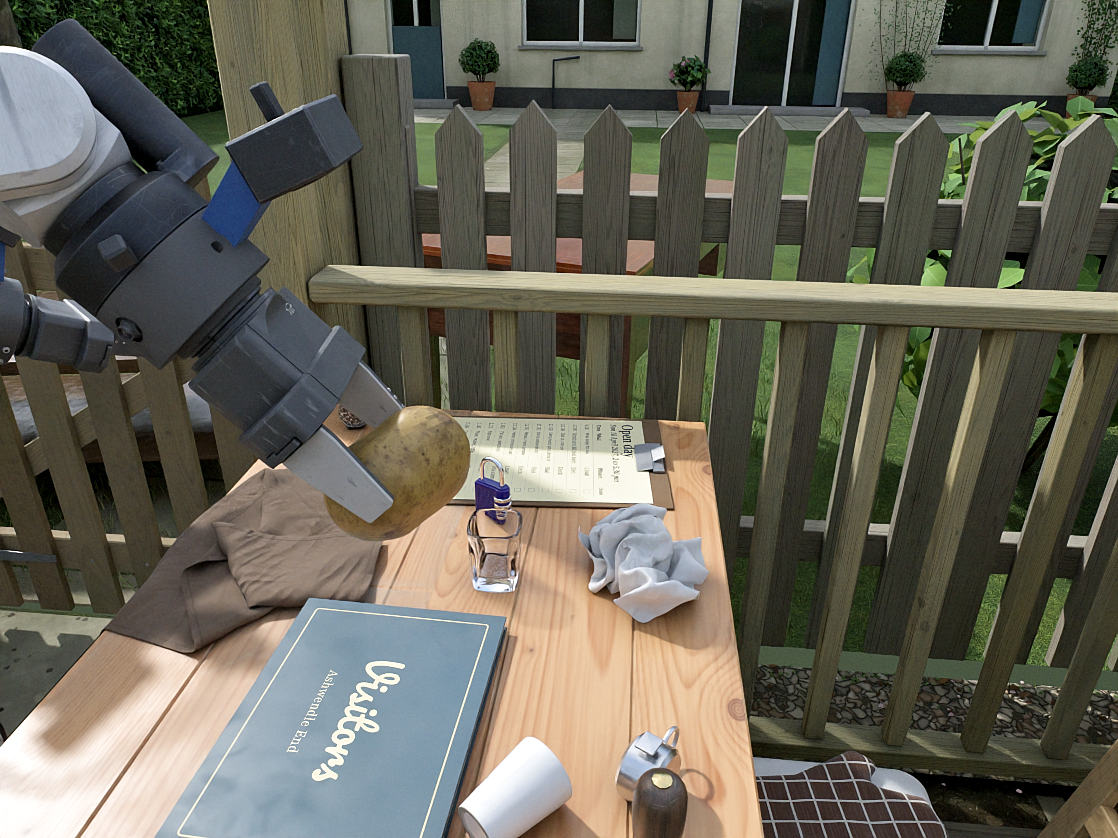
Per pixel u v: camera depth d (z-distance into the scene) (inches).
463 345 57.10
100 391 59.39
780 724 55.19
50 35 16.33
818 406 56.45
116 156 16.45
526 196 52.08
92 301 16.52
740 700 25.59
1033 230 50.78
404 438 19.37
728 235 52.47
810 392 56.06
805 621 70.06
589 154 50.53
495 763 23.34
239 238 17.11
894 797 40.64
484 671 25.88
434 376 77.15
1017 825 55.02
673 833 15.29
